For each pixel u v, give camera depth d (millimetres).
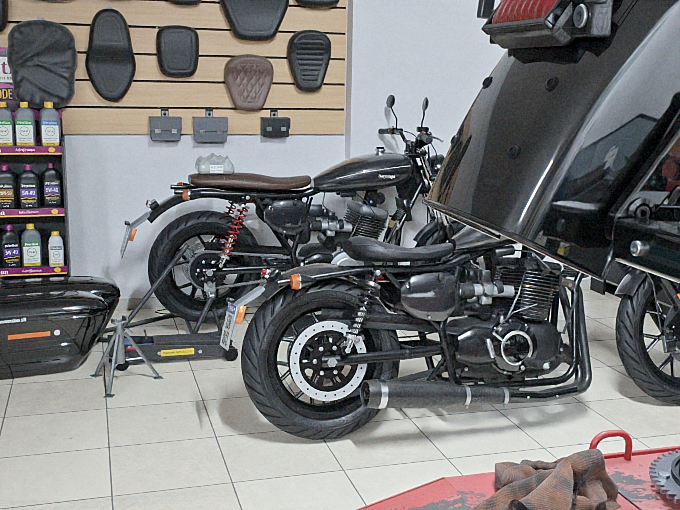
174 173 5205
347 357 3329
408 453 3332
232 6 4998
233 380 4093
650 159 854
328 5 5157
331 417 3388
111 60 4873
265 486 3043
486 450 3373
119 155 5097
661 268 770
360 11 5204
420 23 5321
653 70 851
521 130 877
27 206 4668
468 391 3352
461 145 979
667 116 864
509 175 866
